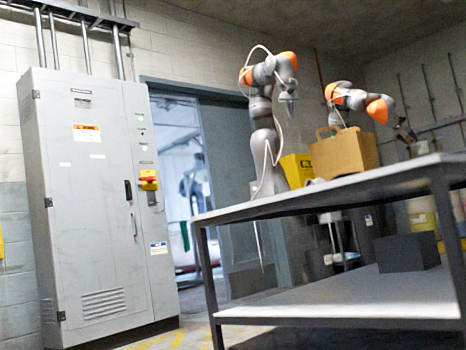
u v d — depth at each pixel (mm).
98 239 2977
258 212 1964
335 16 5185
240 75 2628
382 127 6793
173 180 13650
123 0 3916
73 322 2749
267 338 2495
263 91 2628
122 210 3149
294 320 1837
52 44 3222
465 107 5936
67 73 3075
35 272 2959
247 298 4353
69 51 3479
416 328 1468
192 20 4524
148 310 3126
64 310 2723
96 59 3635
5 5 3110
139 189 3284
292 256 4841
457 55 5988
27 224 2988
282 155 5093
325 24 5346
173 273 3337
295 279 4795
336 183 1661
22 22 3262
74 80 3101
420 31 6035
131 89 3423
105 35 3746
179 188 13181
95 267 2922
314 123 5700
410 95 6466
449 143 5858
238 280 4434
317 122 5754
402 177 1487
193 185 12873
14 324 2806
